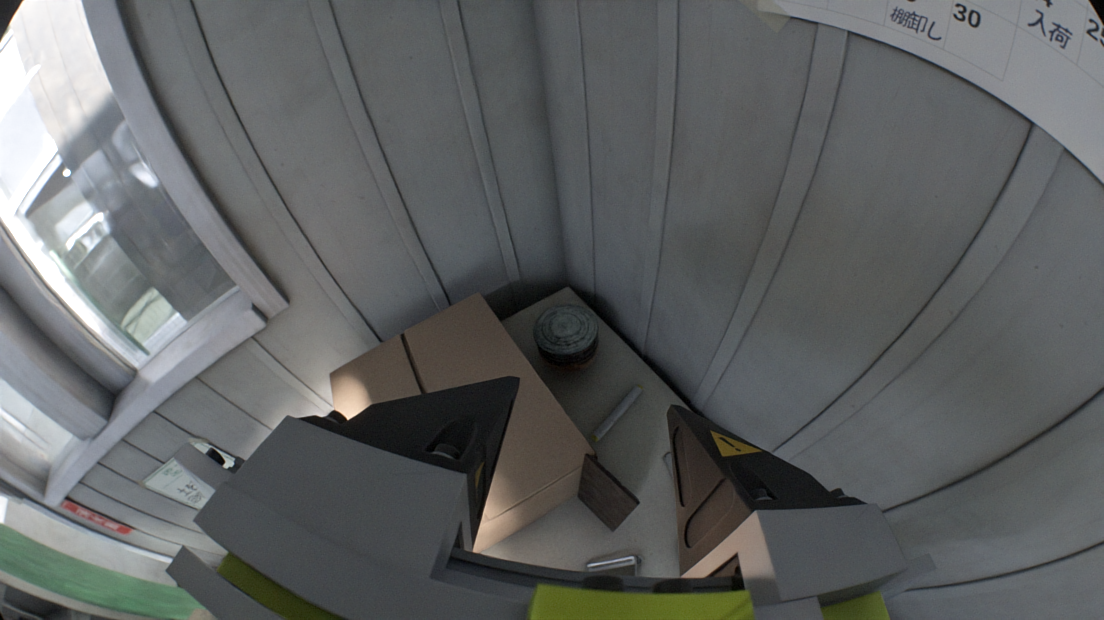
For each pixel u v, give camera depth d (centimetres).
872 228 16.9
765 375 34.5
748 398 39.1
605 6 25.0
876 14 8.2
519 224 58.0
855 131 14.6
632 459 46.2
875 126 13.1
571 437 35.6
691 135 27.6
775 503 5.8
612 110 34.5
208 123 20.9
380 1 23.8
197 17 12.2
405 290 53.5
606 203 46.6
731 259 31.7
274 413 50.9
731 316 35.7
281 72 23.1
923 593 16.5
